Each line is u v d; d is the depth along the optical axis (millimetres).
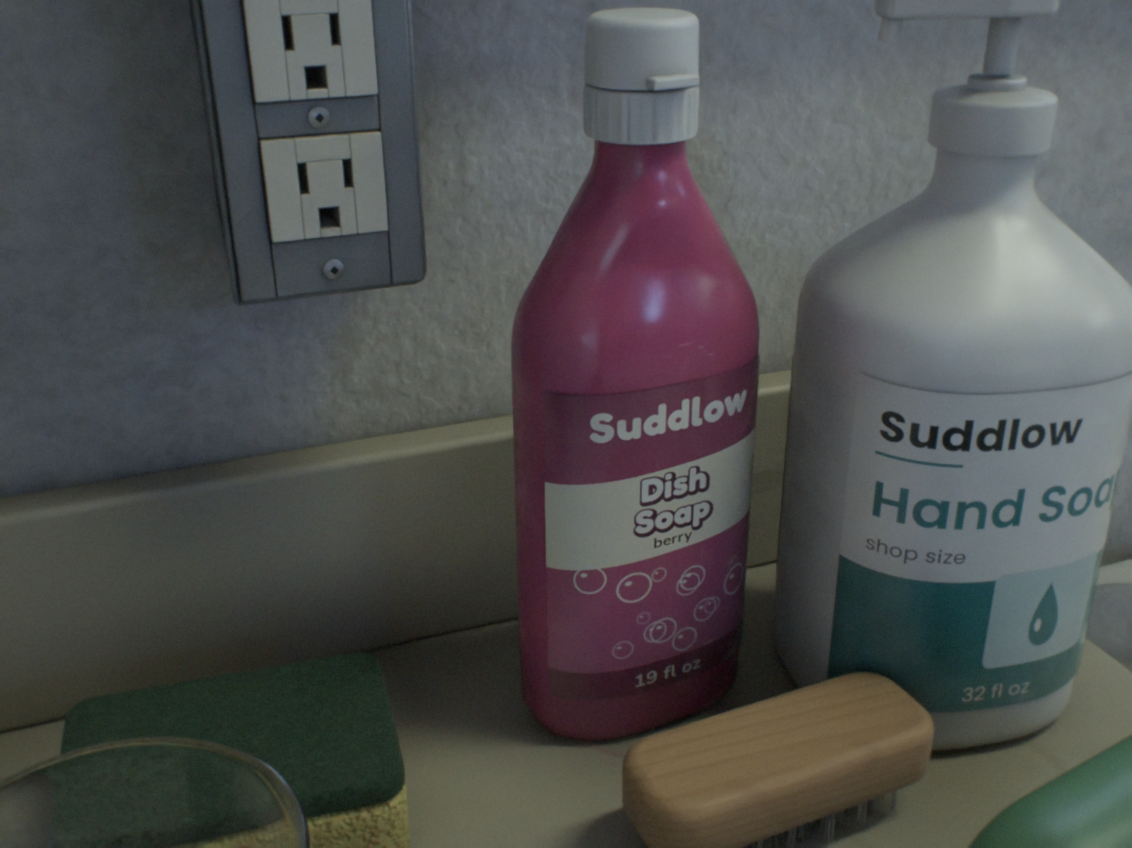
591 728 395
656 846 333
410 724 410
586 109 335
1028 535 359
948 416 340
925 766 360
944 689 379
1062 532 362
